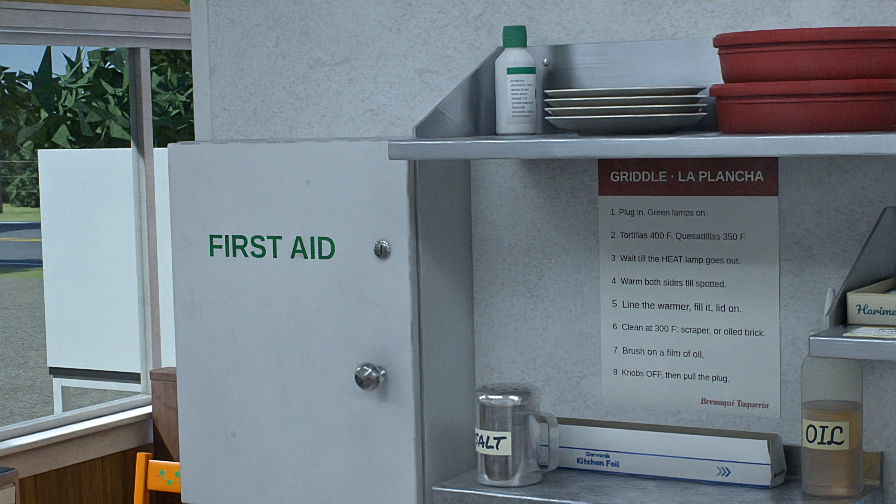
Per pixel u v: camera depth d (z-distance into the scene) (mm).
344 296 1944
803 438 1747
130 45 5380
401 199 1895
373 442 1941
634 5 1884
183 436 2080
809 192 1802
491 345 2011
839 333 1546
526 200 1972
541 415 1799
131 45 5384
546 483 1831
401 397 1917
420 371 1925
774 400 1840
